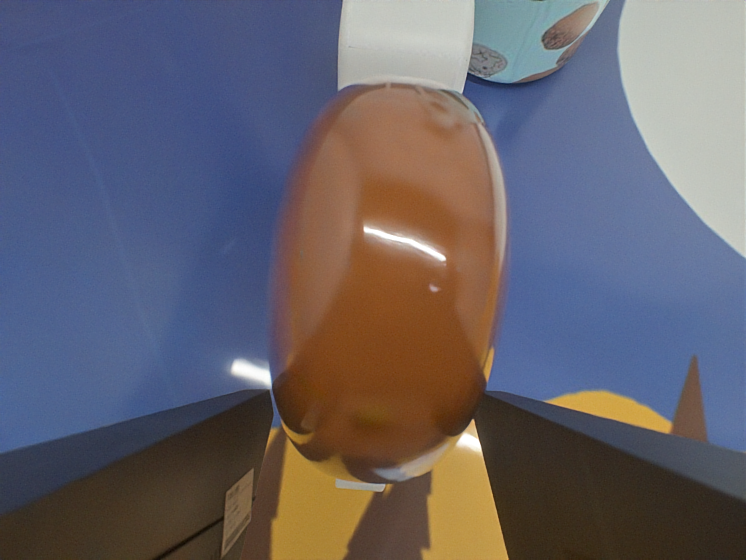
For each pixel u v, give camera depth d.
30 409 0.154
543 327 0.173
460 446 0.159
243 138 0.190
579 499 0.058
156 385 0.159
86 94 0.192
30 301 0.165
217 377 0.161
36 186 0.178
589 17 0.172
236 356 0.163
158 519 0.051
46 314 0.164
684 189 0.195
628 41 0.218
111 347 0.162
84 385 0.157
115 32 0.202
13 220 0.174
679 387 0.170
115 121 0.189
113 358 0.161
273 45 0.205
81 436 0.054
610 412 0.165
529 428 0.076
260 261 0.175
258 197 0.182
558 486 0.064
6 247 0.170
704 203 0.194
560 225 0.187
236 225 0.178
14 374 0.157
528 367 0.169
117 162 0.183
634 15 0.223
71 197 0.178
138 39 0.202
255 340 0.166
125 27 0.203
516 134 0.199
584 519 0.056
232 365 0.162
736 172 0.200
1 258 0.169
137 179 0.182
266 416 0.106
